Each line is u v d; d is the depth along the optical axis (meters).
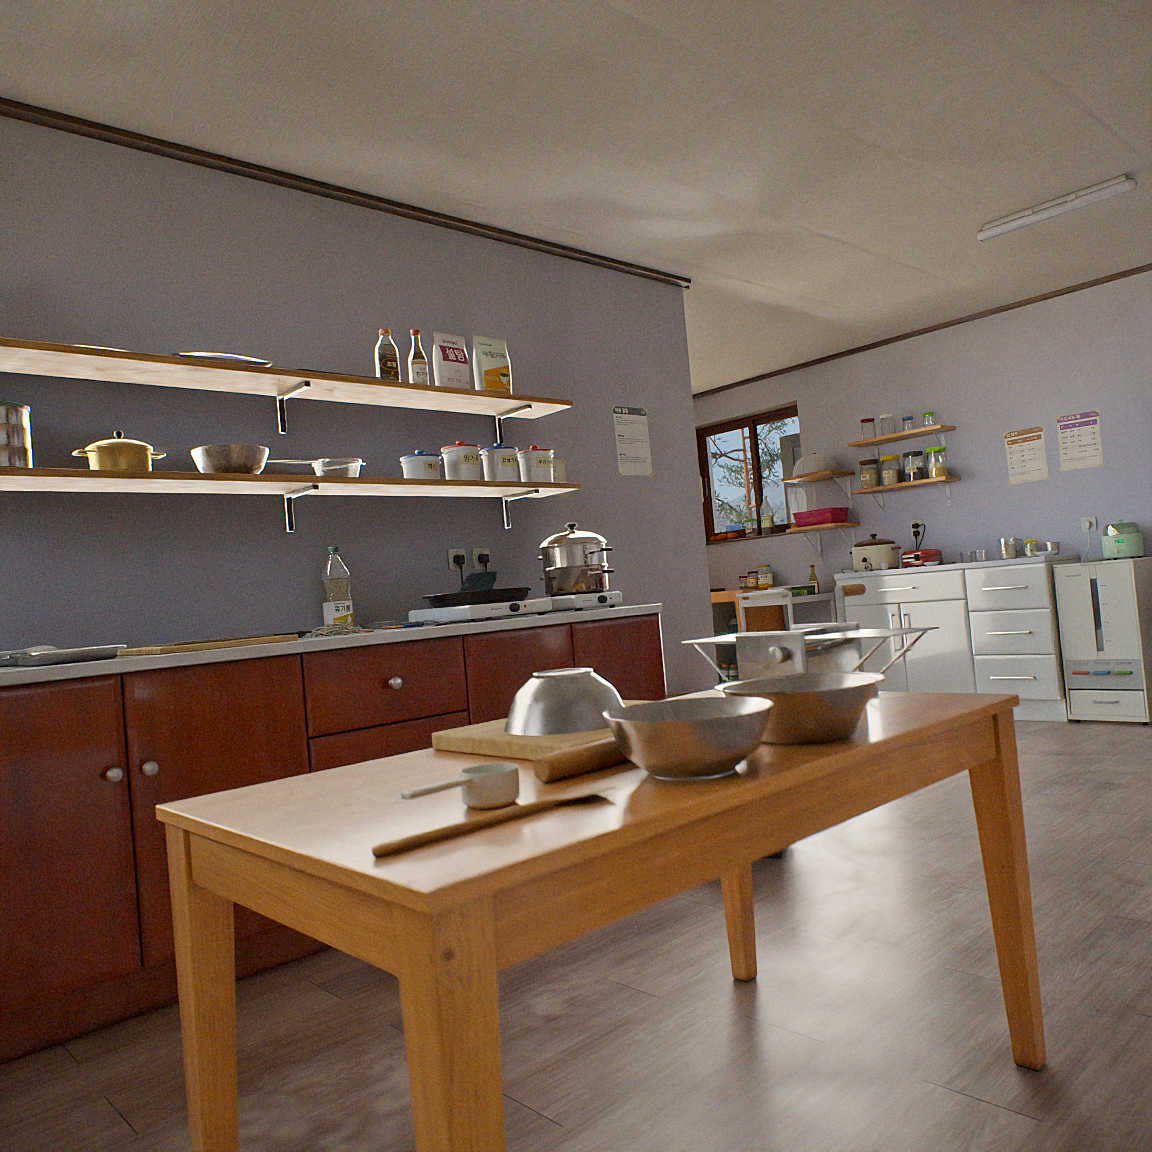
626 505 3.926
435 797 1.122
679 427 4.204
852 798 1.217
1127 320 4.752
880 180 3.360
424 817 1.019
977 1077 1.520
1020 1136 1.355
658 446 4.096
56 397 2.465
